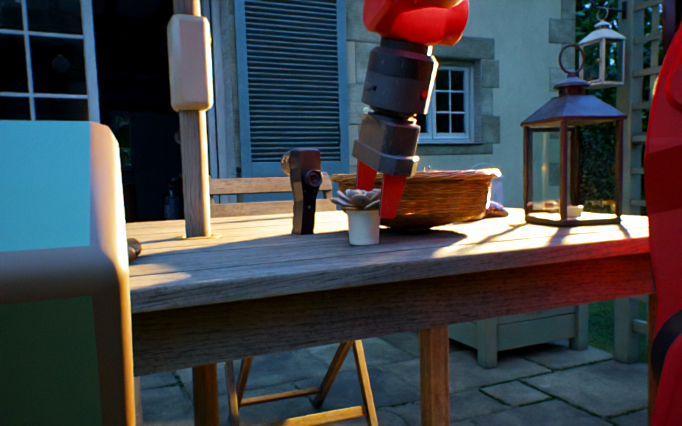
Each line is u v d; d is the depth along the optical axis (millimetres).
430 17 698
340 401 2121
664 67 577
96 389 53
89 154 63
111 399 55
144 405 2144
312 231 955
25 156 61
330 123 4098
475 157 6872
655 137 586
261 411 2053
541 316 2543
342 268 613
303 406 2085
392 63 702
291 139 3990
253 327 637
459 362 2510
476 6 6747
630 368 2390
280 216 1400
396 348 2733
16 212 51
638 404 2030
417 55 702
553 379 2285
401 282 713
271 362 2584
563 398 2097
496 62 6909
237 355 631
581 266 838
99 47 8308
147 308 532
